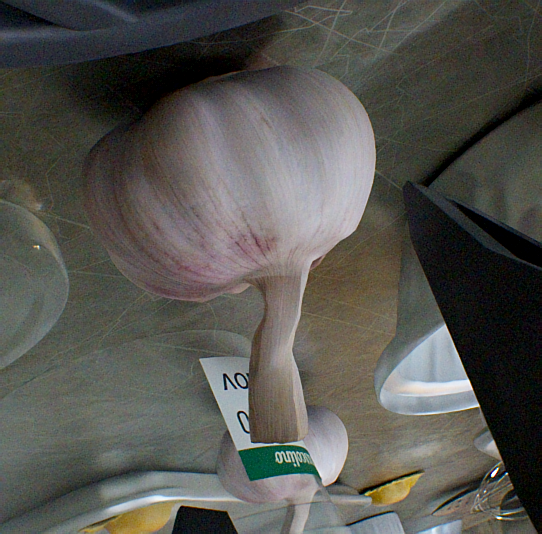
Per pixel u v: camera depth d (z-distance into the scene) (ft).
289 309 0.679
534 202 0.849
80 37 0.515
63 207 0.795
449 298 0.428
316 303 1.206
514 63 0.834
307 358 1.401
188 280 0.660
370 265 1.151
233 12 0.539
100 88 0.670
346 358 1.468
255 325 1.202
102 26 0.515
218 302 1.094
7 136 0.683
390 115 0.842
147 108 0.710
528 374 0.345
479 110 0.890
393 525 3.282
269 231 0.640
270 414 0.687
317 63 0.732
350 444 2.061
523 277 0.378
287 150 0.629
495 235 0.514
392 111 0.837
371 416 1.886
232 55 0.687
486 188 0.899
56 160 0.730
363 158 0.654
